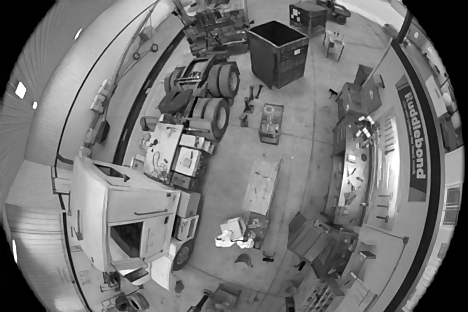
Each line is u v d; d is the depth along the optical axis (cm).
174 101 319.9
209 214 371.3
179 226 297.0
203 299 284.1
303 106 353.6
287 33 273.4
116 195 141.3
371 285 76.5
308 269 255.8
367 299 63.1
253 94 404.7
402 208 86.2
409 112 79.6
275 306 256.6
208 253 349.0
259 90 394.6
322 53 362.6
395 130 121.2
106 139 627.3
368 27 290.8
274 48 249.6
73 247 254.1
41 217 137.9
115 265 130.0
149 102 547.9
